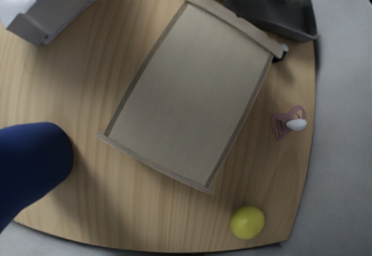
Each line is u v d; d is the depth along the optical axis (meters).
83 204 0.212
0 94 0.183
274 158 0.238
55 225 0.208
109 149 0.211
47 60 0.192
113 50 0.203
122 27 0.202
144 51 0.208
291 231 0.273
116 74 0.206
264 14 0.211
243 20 0.160
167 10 0.206
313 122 0.243
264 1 0.209
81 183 0.210
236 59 0.164
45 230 0.206
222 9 0.156
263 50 0.168
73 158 0.206
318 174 0.240
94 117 0.206
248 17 0.190
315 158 0.251
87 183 0.211
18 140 0.114
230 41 0.163
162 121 0.158
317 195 0.233
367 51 0.144
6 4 0.108
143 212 0.222
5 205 0.076
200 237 0.234
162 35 0.154
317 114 0.254
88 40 0.198
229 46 0.163
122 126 0.154
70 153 0.193
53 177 0.152
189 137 0.162
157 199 0.223
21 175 0.102
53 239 0.236
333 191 0.202
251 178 0.236
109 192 0.215
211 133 0.164
